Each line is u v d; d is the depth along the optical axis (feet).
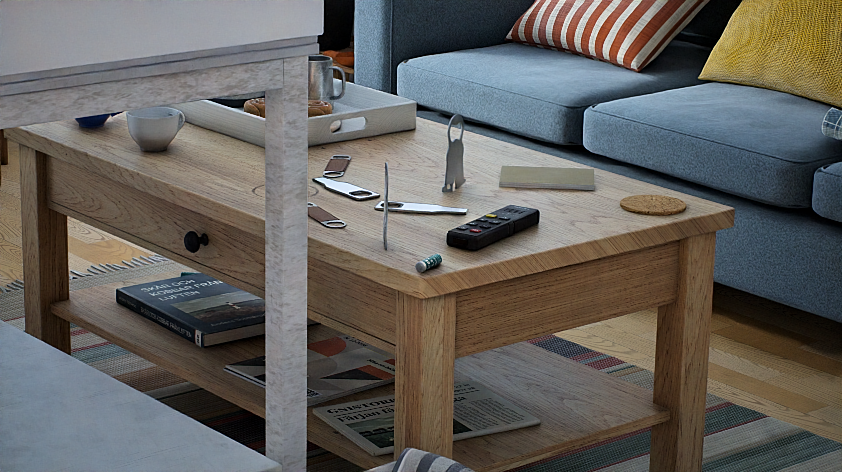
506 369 11.177
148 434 9.494
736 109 13.072
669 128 12.976
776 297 12.595
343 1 18.769
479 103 14.281
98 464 9.141
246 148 11.422
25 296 12.210
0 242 15.119
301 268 9.000
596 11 14.694
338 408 10.501
